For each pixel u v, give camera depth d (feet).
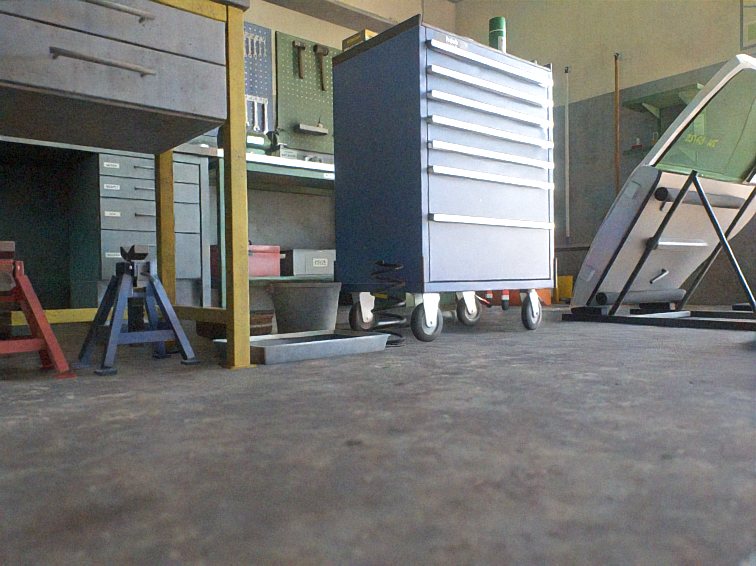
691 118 7.066
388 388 3.532
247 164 10.760
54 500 1.805
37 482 1.983
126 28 3.939
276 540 1.496
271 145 12.084
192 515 1.664
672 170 7.703
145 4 4.020
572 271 14.707
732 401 3.036
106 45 3.858
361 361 4.707
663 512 1.636
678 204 7.408
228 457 2.220
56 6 3.677
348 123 6.611
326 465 2.086
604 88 13.996
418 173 5.765
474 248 6.237
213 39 4.328
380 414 2.853
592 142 14.246
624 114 13.633
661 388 3.428
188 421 2.779
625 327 7.379
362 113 6.417
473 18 17.014
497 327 7.653
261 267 11.858
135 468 2.098
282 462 2.137
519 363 4.452
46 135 4.735
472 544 1.457
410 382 3.715
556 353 4.995
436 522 1.590
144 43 4.013
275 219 13.594
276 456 2.203
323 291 5.949
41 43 3.622
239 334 4.440
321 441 2.393
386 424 2.654
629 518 1.603
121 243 9.355
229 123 4.409
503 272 6.546
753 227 11.683
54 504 1.772
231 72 4.413
